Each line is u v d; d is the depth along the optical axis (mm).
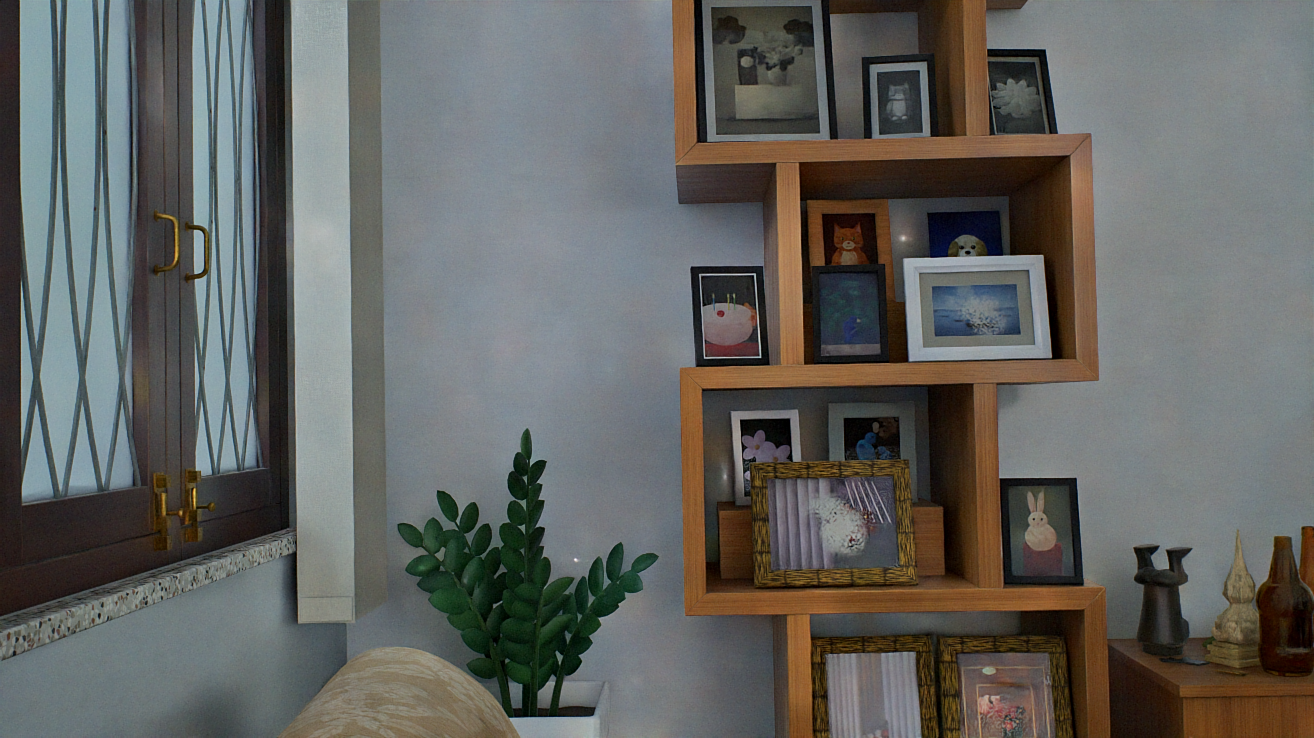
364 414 2295
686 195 2503
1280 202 2588
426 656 1751
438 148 2639
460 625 2309
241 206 2203
